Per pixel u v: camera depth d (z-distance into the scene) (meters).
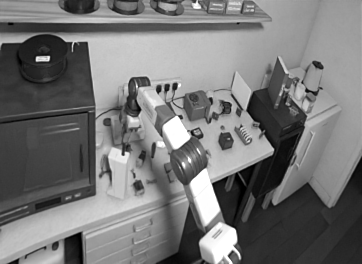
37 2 0.954
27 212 0.842
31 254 1.136
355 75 2.087
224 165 1.408
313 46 2.481
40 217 0.864
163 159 1.314
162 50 1.573
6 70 0.834
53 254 1.166
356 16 2.105
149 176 1.200
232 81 2.063
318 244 1.870
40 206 0.867
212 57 1.841
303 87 2.079
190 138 0.780
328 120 2.016
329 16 2.338
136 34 1.432
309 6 2.340
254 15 1.630
